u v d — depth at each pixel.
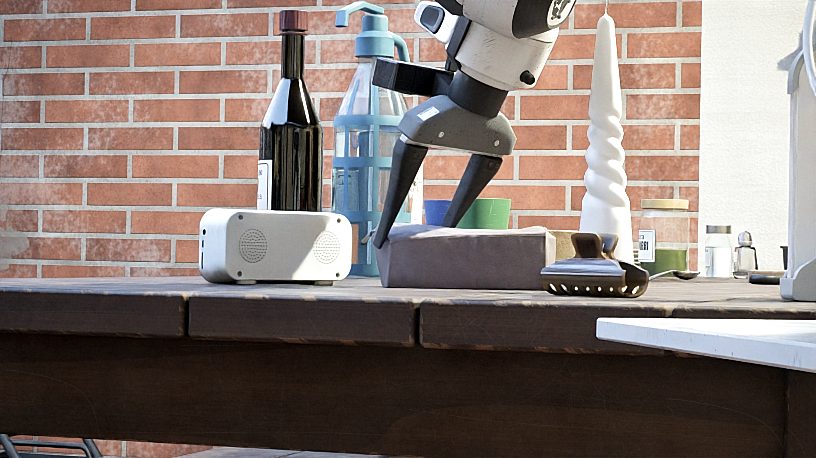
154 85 5.001
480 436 1.369
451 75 1.715
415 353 1.386
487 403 1.367
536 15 1.526
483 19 1.542
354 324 1.329
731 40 4.496
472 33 1.628
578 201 4.613
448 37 1.654
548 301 1.296
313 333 1.339
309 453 3.158
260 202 2.109
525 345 1.288
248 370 1.430
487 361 1.368
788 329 0.923
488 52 1.624
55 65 5.101
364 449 1.398
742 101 4.485
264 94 4.895
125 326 1.389
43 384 1.489
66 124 5.086
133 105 5.020
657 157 4.550
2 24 5.158
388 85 1.674
